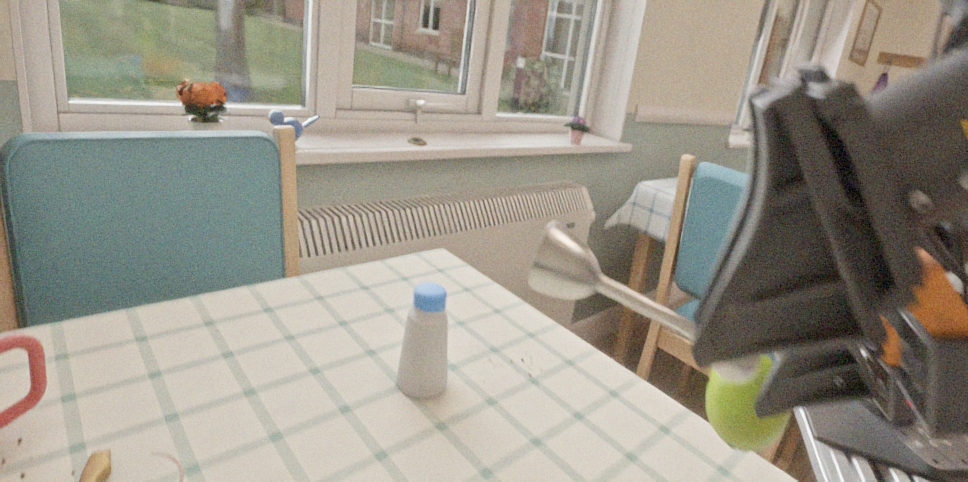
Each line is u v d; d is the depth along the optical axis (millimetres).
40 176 666
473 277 896
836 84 192
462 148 1446
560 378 666
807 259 227
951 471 526
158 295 787
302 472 462
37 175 664
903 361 249
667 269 1578
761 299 236
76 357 541
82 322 596
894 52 4405
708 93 2480
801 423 647
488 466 508
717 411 409
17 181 652
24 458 419
